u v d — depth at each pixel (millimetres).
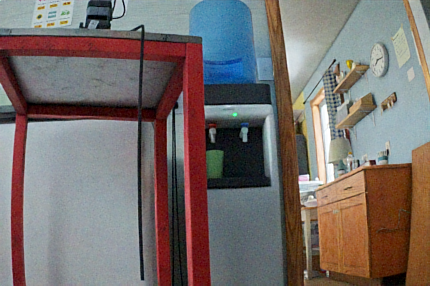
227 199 1237
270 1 1845
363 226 2429
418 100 2368
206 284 583
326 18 3528
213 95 1324
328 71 3918
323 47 4129
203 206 615
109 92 890
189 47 680
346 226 2747
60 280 938
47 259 950
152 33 666
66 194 1000
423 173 2244
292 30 3769
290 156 1648
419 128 2373
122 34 649
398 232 2340
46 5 1814
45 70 743
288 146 1658
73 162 1024
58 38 614
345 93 3652
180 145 1655
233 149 1400
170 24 1803
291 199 1601
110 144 1041
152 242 1020
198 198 616
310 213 3540
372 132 3169
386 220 2359
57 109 941
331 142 3485
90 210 993
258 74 1749
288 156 1647
